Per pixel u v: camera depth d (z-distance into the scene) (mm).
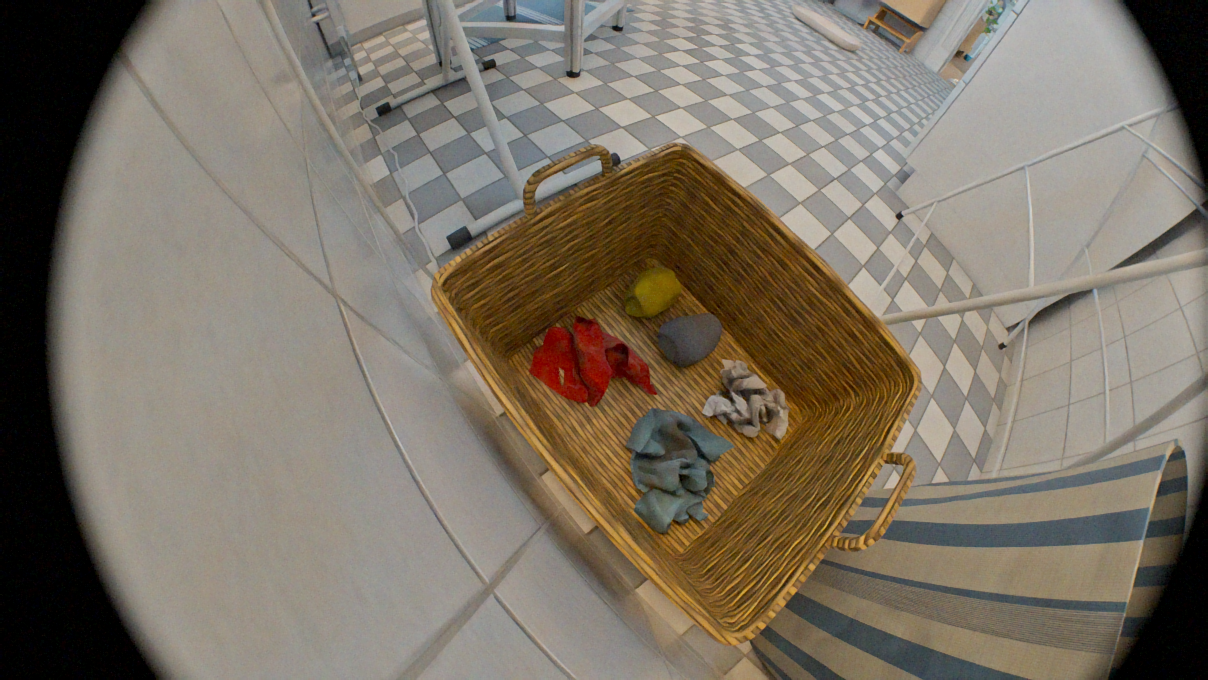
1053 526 100
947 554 166
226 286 52
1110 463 90
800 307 395
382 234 376
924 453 504
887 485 474
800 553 244
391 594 55
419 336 279
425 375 222
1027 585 90
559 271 413
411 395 167
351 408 95
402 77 770
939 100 1432
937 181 676
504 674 64
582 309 526
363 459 84
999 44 343
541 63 831
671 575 238
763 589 233
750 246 406
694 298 558
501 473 246
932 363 586
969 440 526
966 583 132
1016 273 591
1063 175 374
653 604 379
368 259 236
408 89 742
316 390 79
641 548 223
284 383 64
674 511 381
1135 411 198
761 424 489
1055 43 235
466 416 267
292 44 214
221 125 61
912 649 133
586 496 228
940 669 105
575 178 616
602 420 465
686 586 257
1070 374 400
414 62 812
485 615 82
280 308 78
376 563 58
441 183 604
